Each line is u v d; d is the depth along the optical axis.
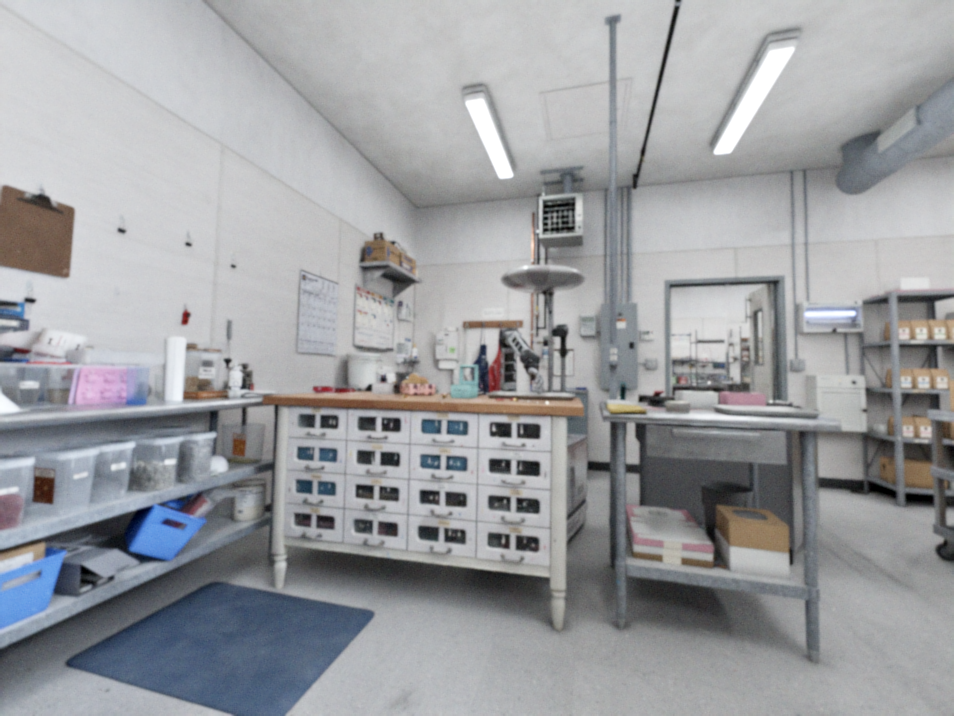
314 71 2.903
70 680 1.344
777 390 4.159
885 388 3.573
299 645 1.510
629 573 1.667
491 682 1.369
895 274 3.894
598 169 4.201
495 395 2.078
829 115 3.282
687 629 1.677
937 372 3.441
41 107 1.671
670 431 1.620
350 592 1.913
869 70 2.800
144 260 2.058
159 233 2.130
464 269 5.046
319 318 3.366
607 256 4.605
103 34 1.883
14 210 1.585
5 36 1.568
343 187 3.712
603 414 1.680
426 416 1.812
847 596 1.957
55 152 1.715
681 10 2.369
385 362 4.480
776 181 4.207
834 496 3.654
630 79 2.914
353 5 2.375
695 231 4.380
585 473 2.828
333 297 3.549
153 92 2.099
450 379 5.007
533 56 2.731
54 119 1.712
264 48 2.704
